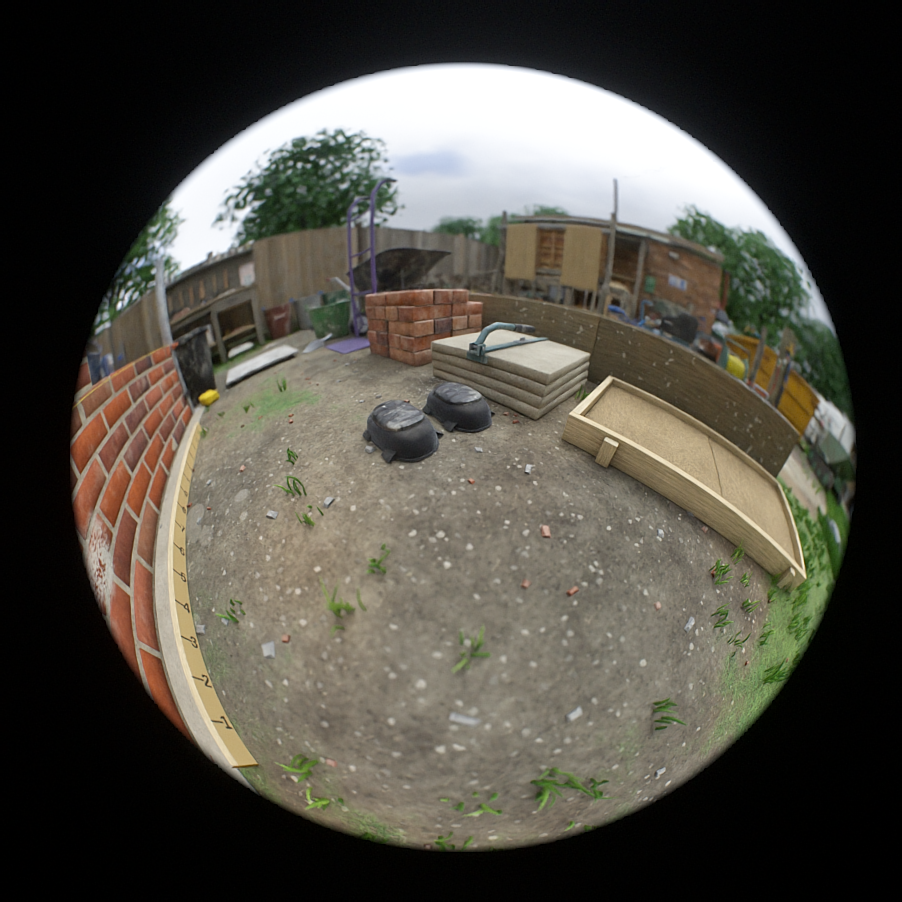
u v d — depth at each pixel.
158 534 0.224
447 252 1.397
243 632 0.183
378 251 2.937
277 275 2.028
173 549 0.195
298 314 2.367
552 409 0.705
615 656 0.201
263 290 1.999
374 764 0.090
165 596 0.136
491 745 0.127
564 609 0.269
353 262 2.777
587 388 0.877
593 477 0.476
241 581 0.246
